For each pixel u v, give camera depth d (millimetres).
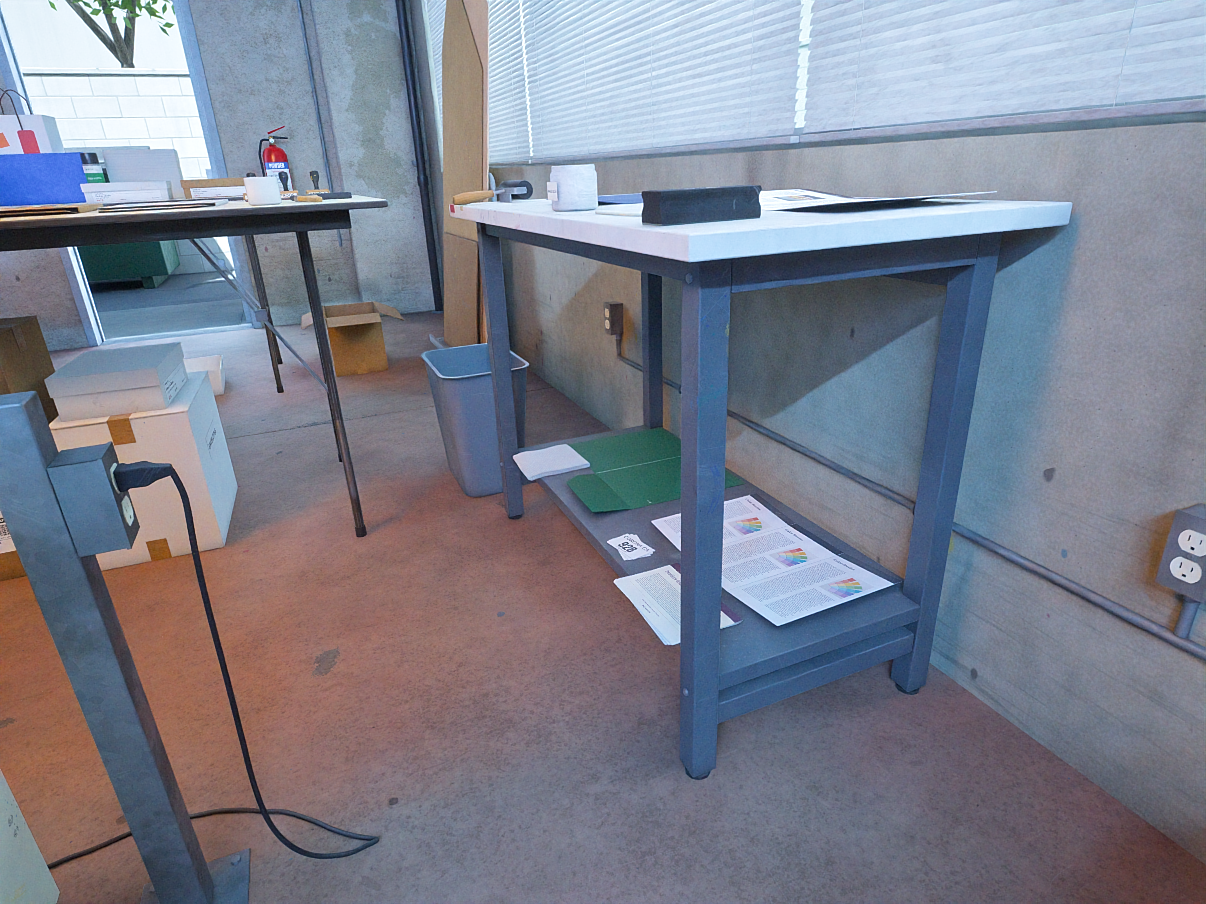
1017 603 1177
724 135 1731
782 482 1731
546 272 3053
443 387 2022
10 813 839
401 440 2678
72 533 733
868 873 983
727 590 1292
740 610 1234
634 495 1681
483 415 2065
